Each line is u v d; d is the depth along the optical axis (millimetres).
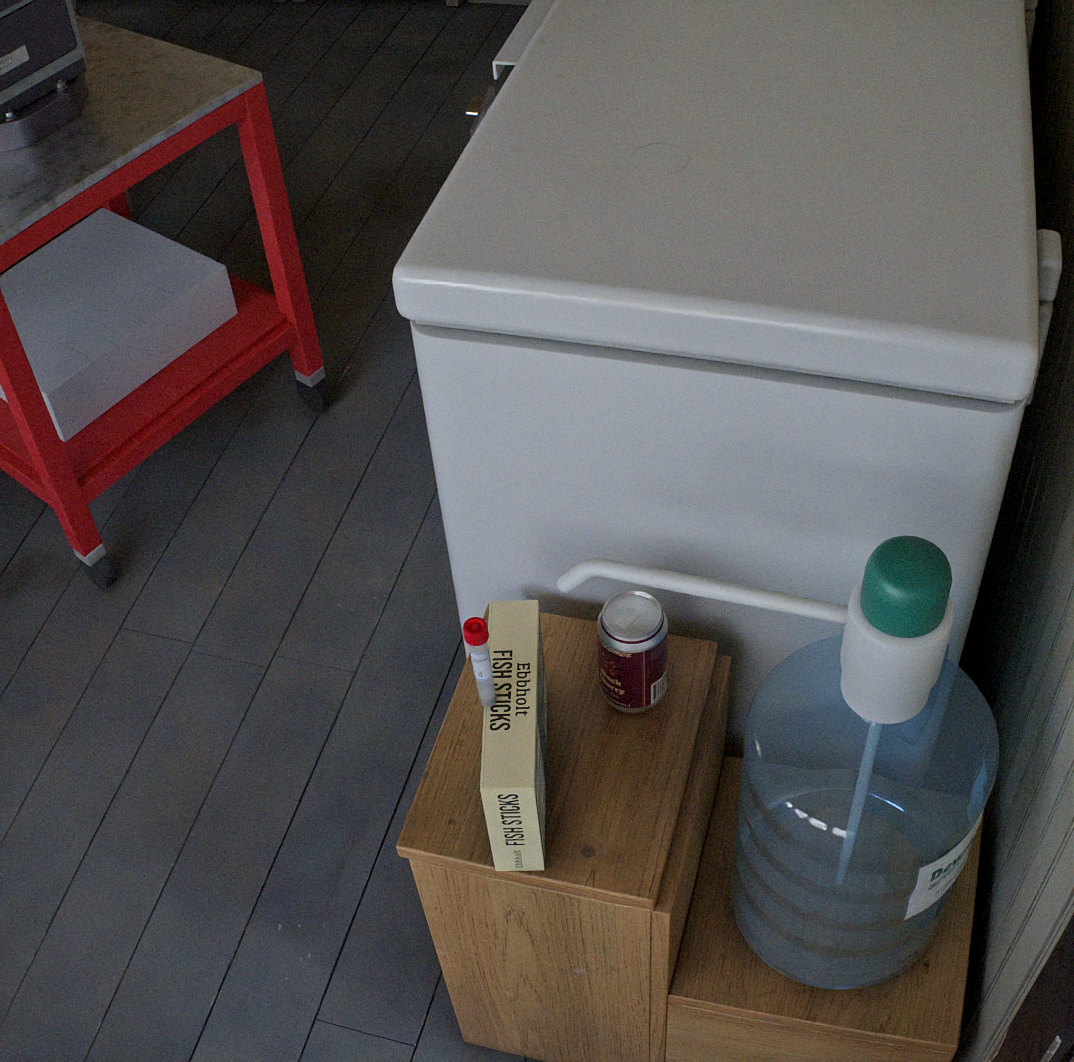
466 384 1249
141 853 1766
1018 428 1132
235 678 1965
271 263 2129
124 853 1767
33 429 1836
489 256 1179
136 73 1928
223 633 2026
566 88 1384
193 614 2056
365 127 3045
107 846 1775
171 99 1855
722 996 1293
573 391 1219
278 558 2126
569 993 1358
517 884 1201
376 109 3102
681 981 1308
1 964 1653
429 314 1198
